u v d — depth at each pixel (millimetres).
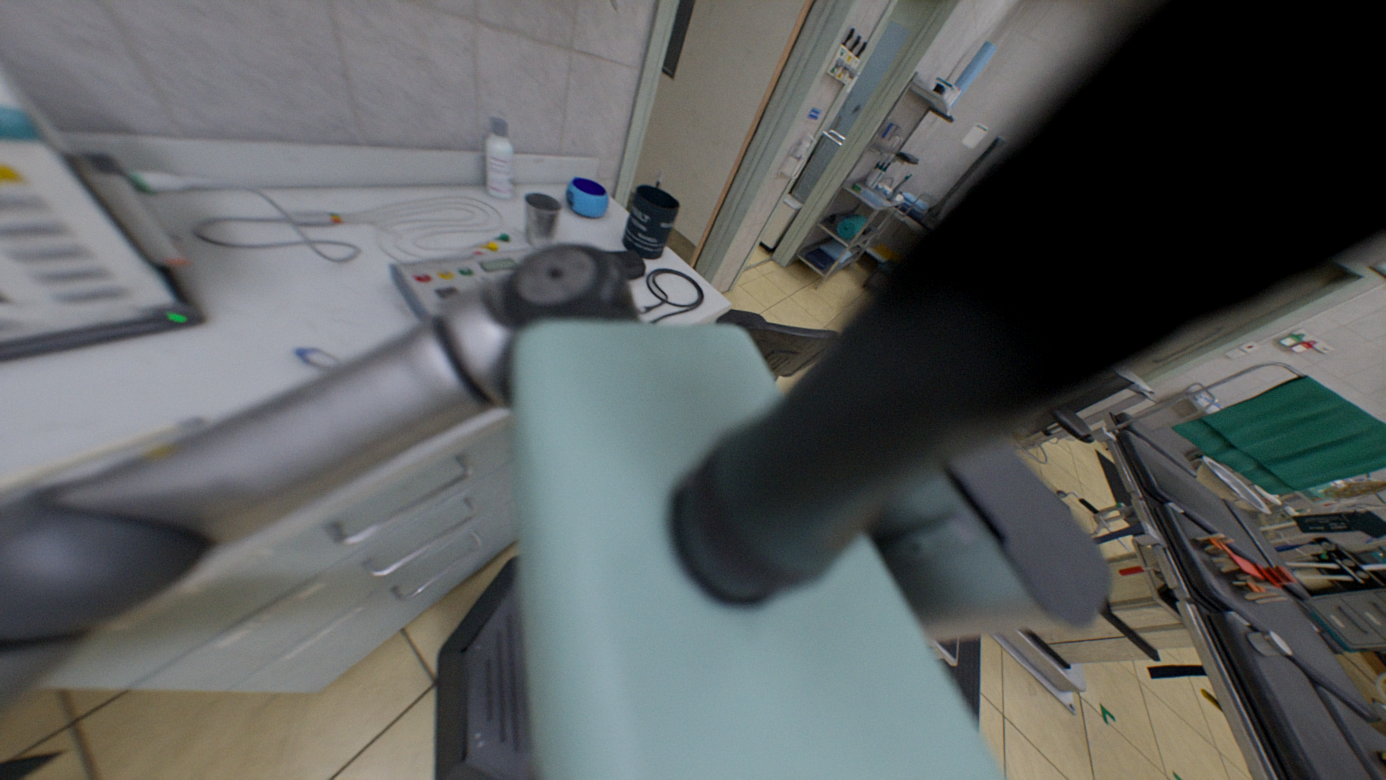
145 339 391
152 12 426
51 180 296
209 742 722
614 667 120
